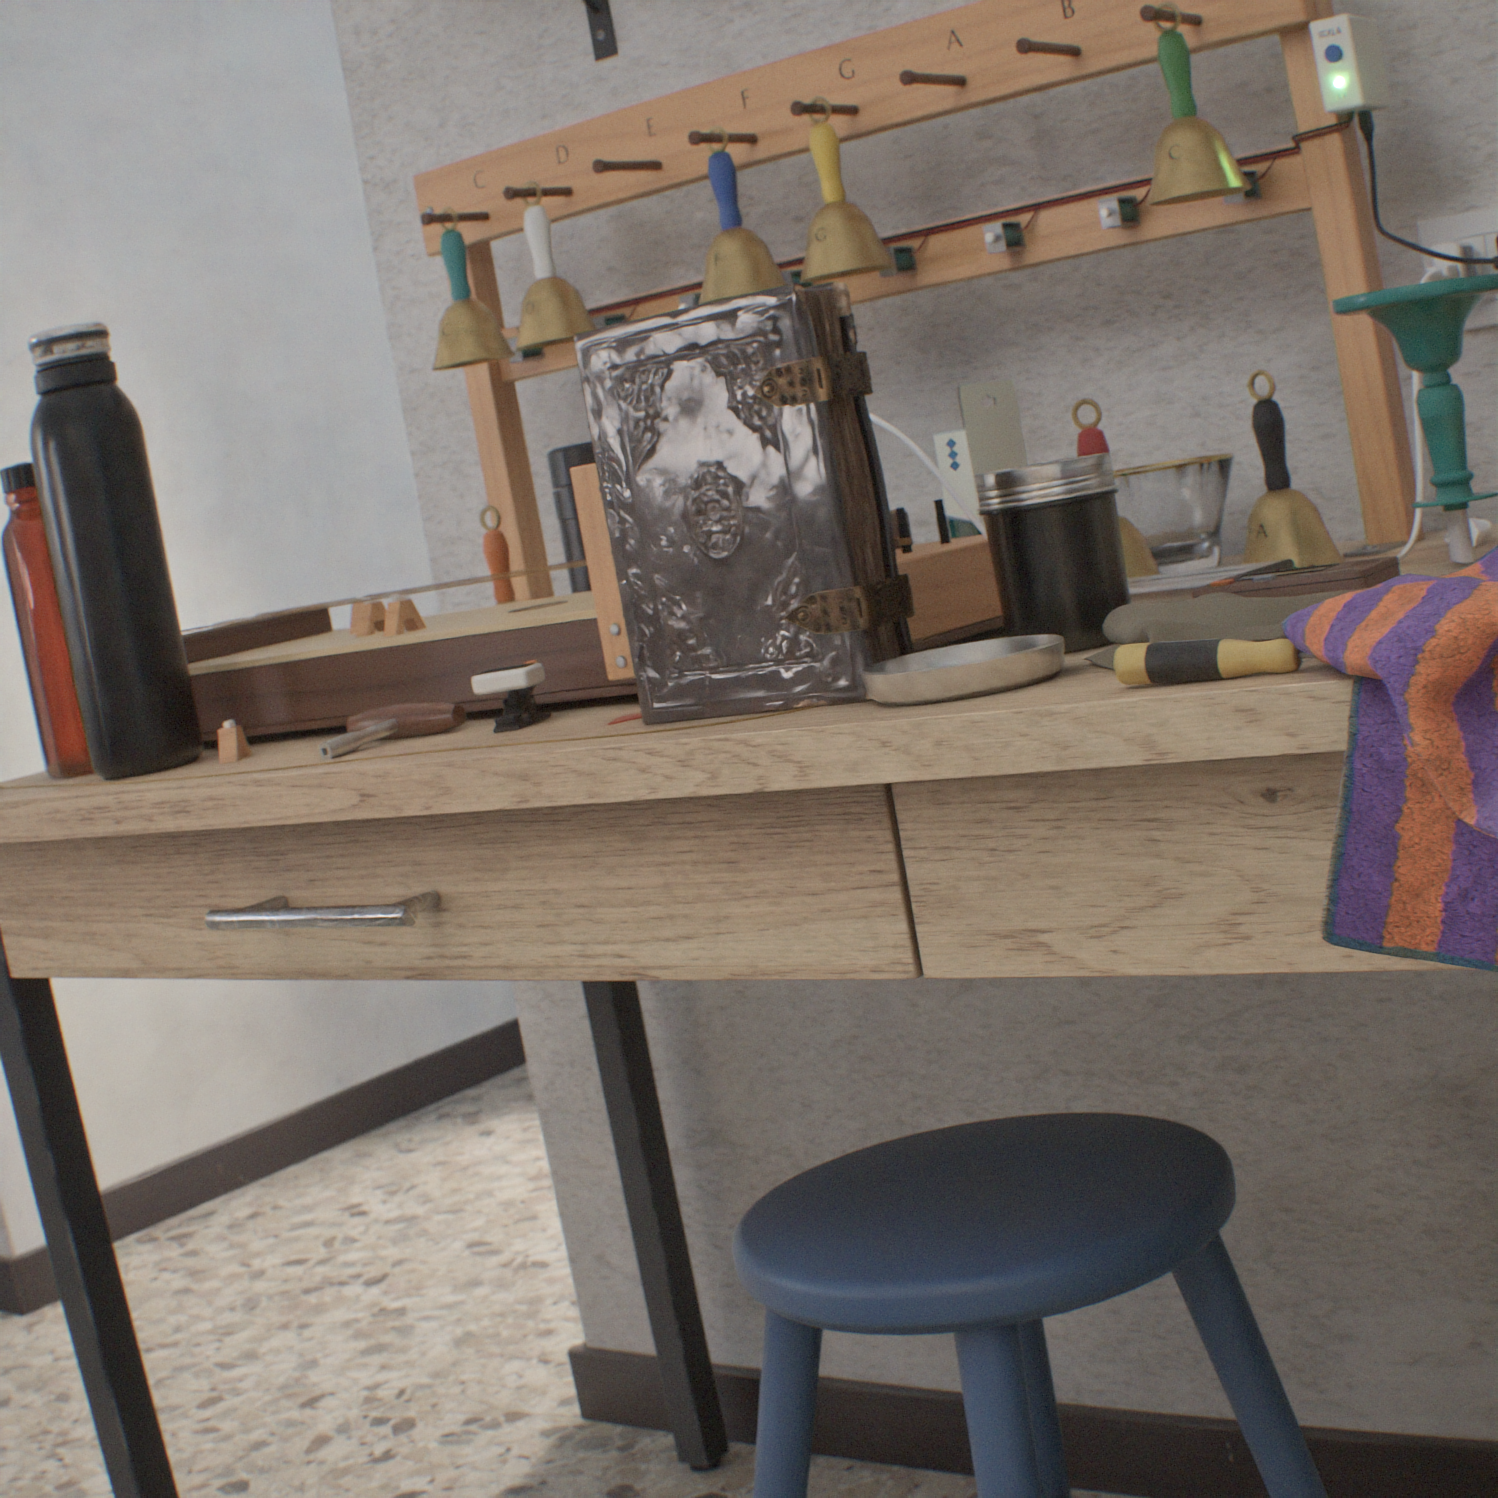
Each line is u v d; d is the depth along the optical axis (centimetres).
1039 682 106.8
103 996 317.2
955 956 106.9
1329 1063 170.7
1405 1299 170.5
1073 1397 191.0
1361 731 88.1
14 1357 270.4
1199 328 165.0
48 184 316.9
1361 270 146.0
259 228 347.5
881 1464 203.5
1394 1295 171.0
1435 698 82.7
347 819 125.3
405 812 122.4
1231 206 151.7
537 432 204.5
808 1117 202.0
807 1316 125.0
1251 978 173.2
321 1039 347.9
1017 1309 120.2
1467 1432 169.3
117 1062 318.2
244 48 346.4
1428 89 150.8
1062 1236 124.3
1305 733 90.8
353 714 145.5
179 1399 248.3
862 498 112.4
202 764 144.2
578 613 132.5
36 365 142.5
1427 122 151.4
